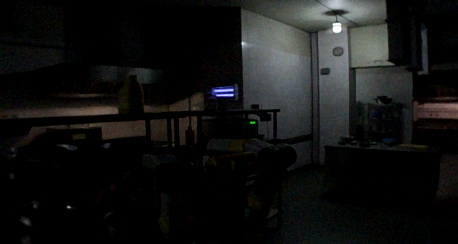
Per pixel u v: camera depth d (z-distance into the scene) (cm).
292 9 468.6
